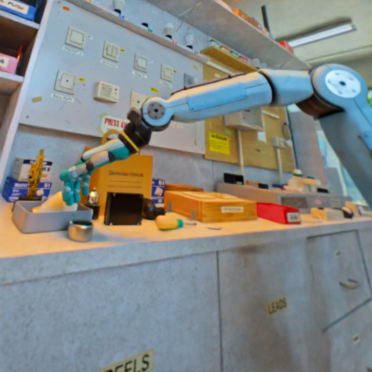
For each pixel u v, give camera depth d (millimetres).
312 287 737
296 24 2844
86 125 860
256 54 1812
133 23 1070
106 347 370
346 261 929
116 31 1070
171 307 450
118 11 1078
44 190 679
